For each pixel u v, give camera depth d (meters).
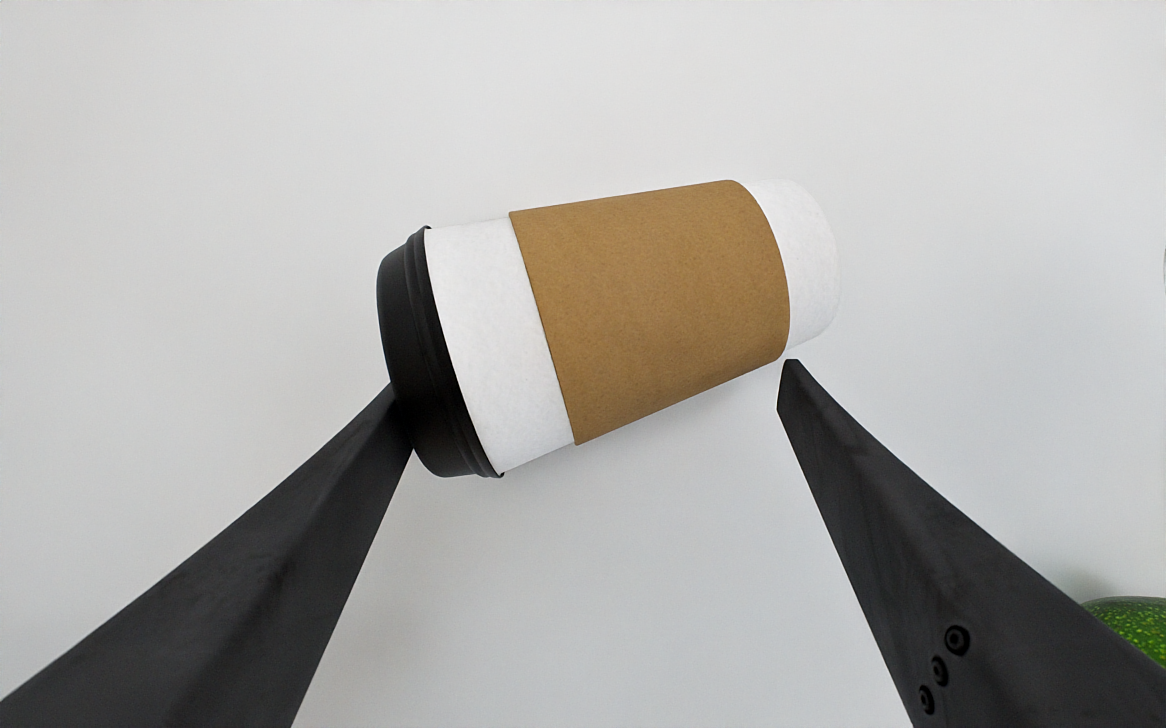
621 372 0.128
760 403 0.185
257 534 0.092
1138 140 0.180
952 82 0.179
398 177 0.182
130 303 0.184
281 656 0.085
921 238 0.182
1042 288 0.183
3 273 0.184
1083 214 0.181
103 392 0.186
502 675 0.191
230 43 0.180
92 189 0.183
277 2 0.179
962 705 0.074
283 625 0.086
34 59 0.180
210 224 0.183
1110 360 0.184
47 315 0.185
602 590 0.189
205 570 0.085
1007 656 0.070
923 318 0.183
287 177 0.182
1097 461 0.186
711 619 0.189
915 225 0.182
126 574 0.189
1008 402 0.185
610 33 0.179
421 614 0.190
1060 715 0.064
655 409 0.144
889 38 0.179
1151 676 0.068
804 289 0.136
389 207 0.182
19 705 0.067
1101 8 0.178
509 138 0.181
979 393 0.185
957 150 0.180
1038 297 0.183
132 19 0.180
